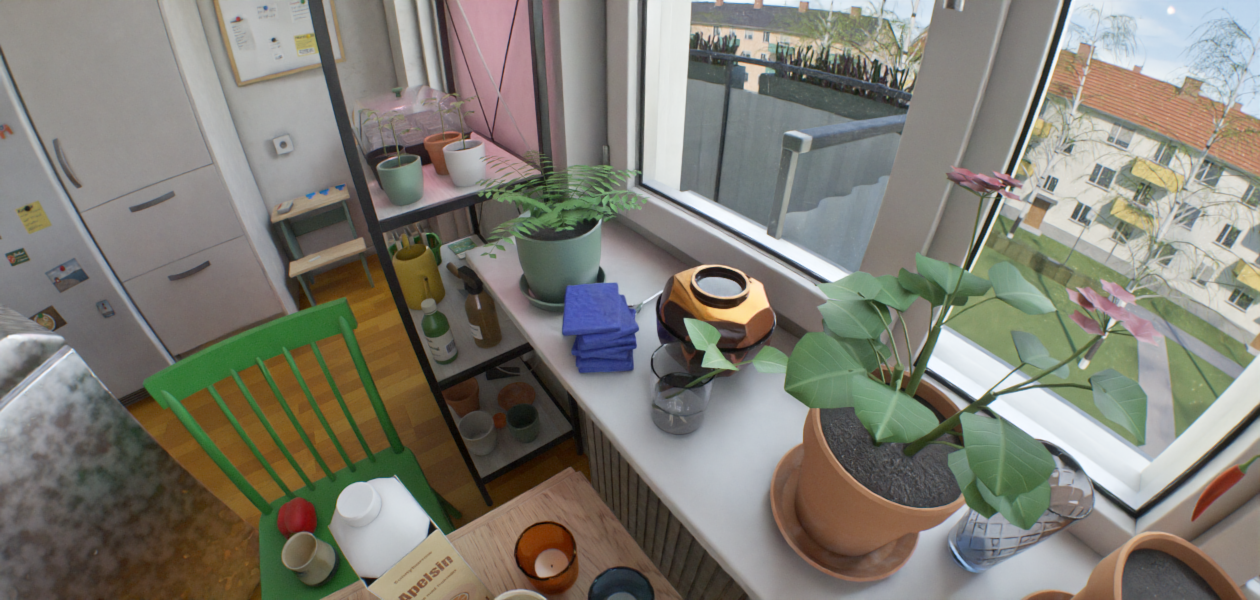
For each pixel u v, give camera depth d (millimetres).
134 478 593
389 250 1228
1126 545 189
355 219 2264
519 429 1195
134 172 1063
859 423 323
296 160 1896
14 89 654
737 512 391
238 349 613
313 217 2030
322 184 2047
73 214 936
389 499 278
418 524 282
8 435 357
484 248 790
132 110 974
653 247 798
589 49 686
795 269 563
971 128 310
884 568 319
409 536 273
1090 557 304
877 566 327
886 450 301
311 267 1861
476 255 770
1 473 338
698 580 761
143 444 621
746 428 473
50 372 438
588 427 941
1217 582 153
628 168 754
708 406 499
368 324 1898
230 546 823
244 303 1570
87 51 787
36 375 415
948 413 320
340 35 1722
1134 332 143
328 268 2277
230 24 1378
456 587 341
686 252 704
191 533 716
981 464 178
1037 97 279
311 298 1938
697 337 398
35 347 417
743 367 501
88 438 504
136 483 596
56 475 434
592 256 606
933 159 343
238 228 1427
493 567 437
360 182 593
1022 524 192
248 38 1460
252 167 1761
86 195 966
